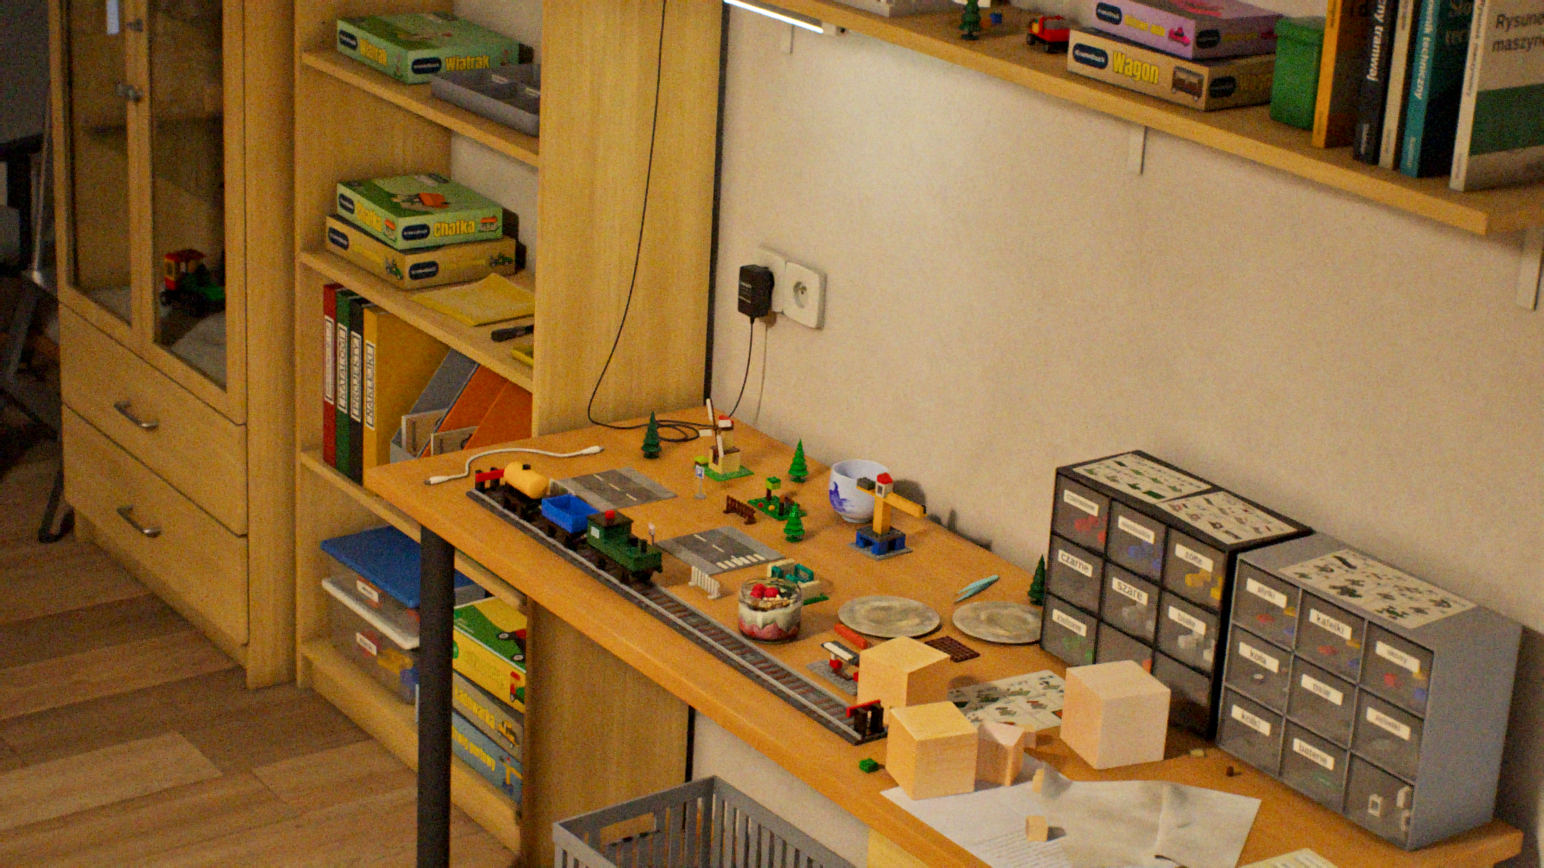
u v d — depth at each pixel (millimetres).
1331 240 3207
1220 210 3347
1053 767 3166
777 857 4150
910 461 3926
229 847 4408
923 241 3825
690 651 3413
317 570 4911
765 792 4364
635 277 4151
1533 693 3064
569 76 3974
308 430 4814
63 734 4747
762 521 3834
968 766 3079
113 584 5359
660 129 4097
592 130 4026
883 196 3883
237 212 4648
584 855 4022
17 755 4665
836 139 3951
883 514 3736
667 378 4245
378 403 4583
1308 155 2901
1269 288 3300
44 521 5551
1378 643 3005
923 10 3502
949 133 3743
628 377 4200
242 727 4810
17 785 4564
